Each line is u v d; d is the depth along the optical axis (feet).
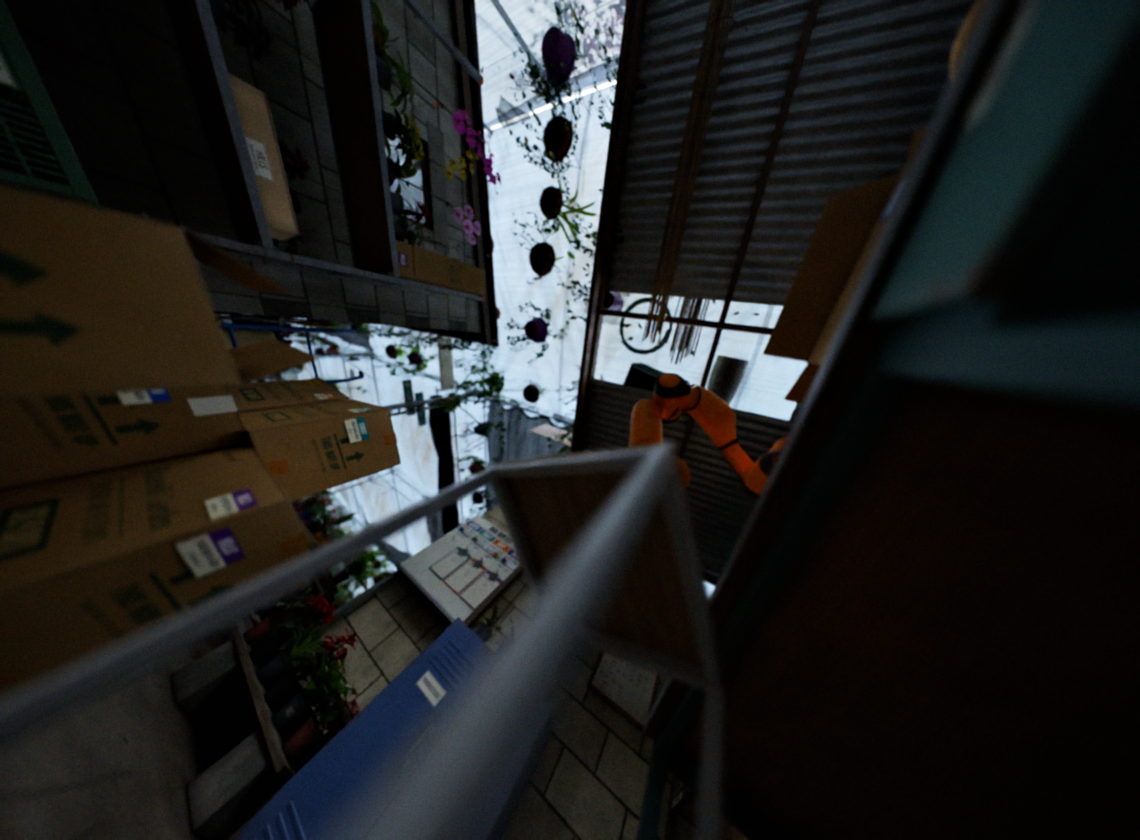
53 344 1.003
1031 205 0.466
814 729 1.499
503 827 3.259
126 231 1.067
